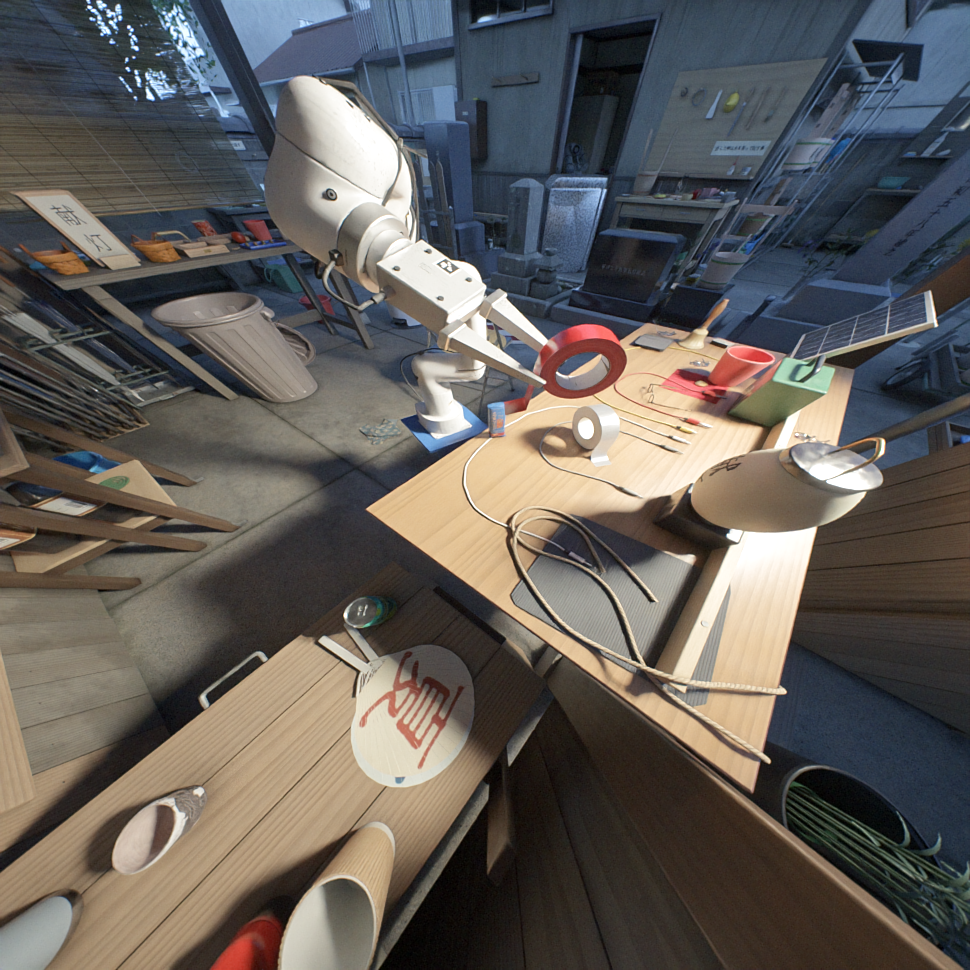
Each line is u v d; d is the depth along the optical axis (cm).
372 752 44.0
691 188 302.9
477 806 68.0
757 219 302.2
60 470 97.5
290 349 161.5
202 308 143.9
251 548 112.0
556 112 315.3
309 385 178.9
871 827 49.3
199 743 45.0
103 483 101.9
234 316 125.4
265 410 171.3
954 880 34.0
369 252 23.3
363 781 42.3
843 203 415.3
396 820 39.9
